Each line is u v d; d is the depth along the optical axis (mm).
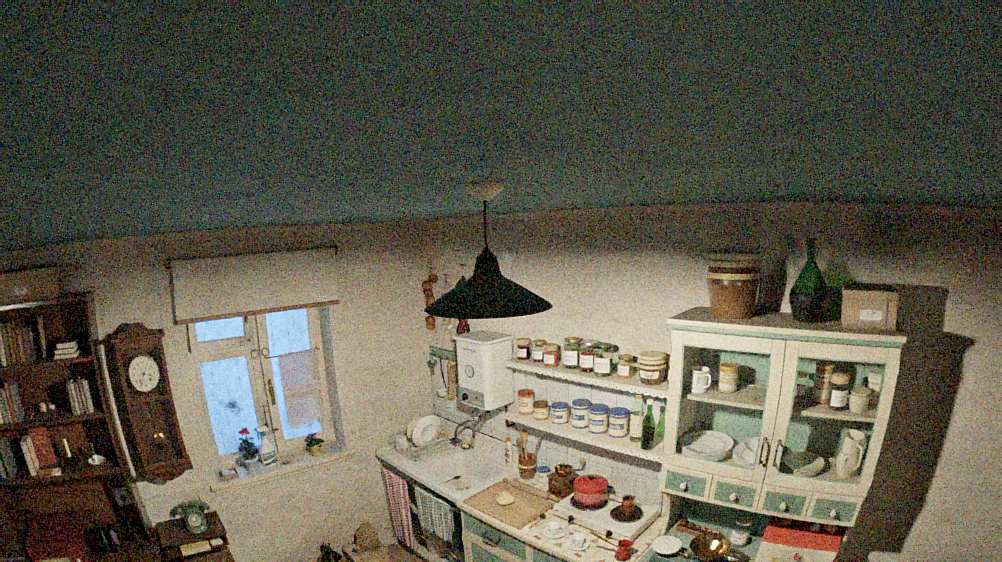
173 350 1948
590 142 594
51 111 181
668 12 207
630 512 1908
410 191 1146
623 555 1662
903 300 1197
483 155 682
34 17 79
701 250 1838
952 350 1016
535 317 2529
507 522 2038
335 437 2874
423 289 3198
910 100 242
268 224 2124
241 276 2205
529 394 2419
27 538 816
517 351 2450
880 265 1268
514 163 771
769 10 180
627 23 228
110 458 1474
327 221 2324
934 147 357
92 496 1415
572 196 1479
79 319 1493
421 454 2880
